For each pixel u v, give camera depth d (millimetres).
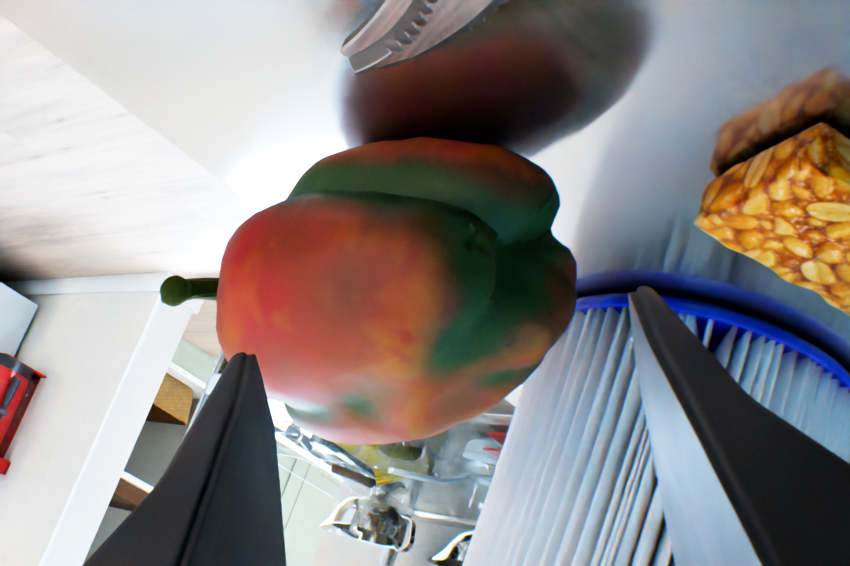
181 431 3941
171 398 3801
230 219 2773
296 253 282
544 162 297
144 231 3071
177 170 2636
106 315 3435
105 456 3148
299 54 297
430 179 278
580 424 330
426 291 260
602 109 266
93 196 2986
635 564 299
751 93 238
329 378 284
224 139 357
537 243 274
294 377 291
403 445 1646
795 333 323
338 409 296
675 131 261
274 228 293
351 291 270
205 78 327
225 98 333
